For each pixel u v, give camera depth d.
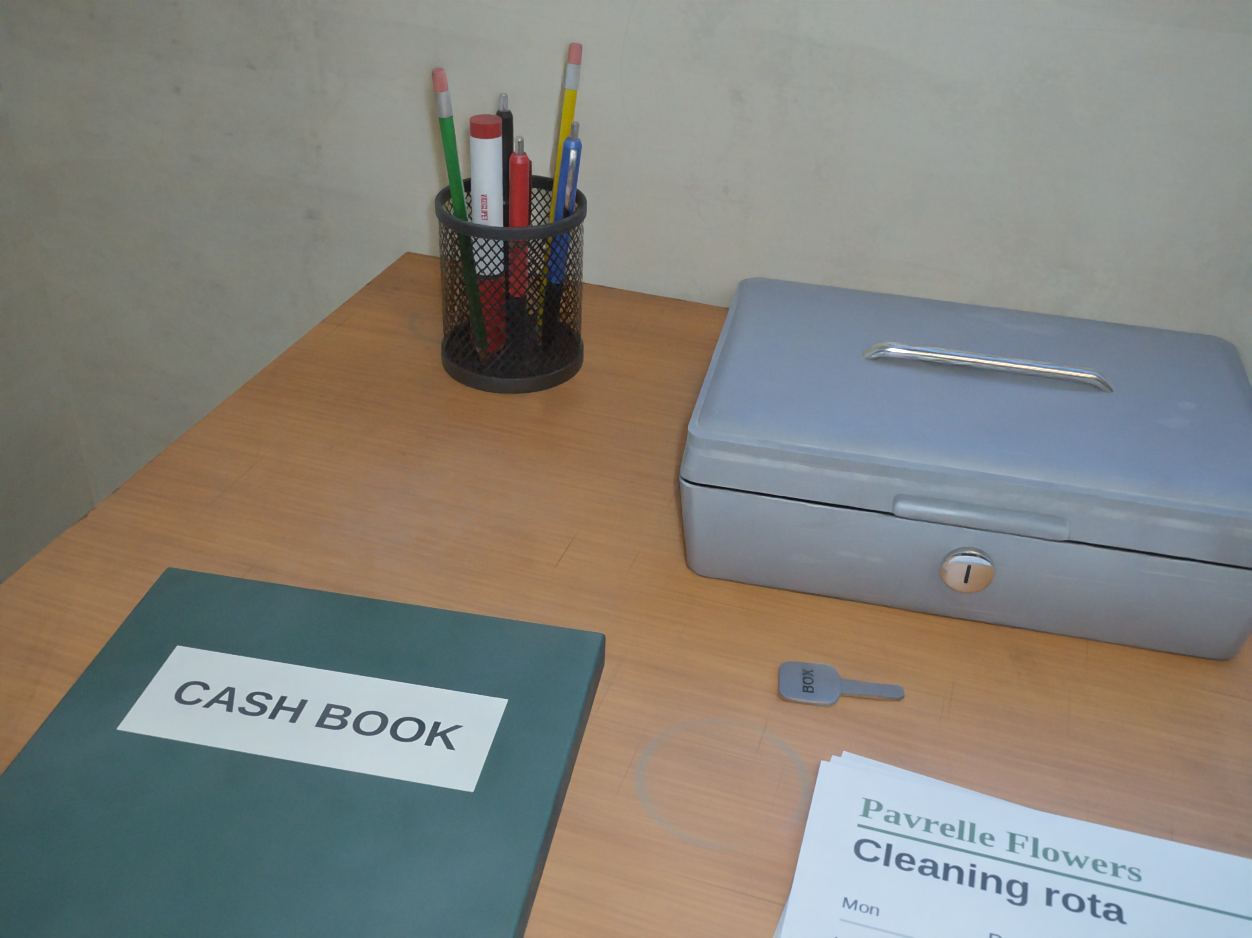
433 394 0.701
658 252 0.817
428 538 0.589
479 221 0.691
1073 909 0.419
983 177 0.726
